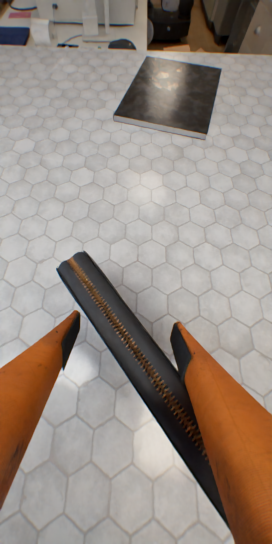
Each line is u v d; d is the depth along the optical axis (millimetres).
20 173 258
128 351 89
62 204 238
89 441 148
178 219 231
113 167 264
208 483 72
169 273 203
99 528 130
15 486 137
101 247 215
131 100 310
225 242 219
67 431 150
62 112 312
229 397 60
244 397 60
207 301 192
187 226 227
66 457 144
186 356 82
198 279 201
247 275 203
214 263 208
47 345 73
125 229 224
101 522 131
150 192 247
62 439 148
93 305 97
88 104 322
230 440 50
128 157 272
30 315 184
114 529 130
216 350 174
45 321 182
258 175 261
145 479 140
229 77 361
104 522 131
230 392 62
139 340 91
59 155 272
